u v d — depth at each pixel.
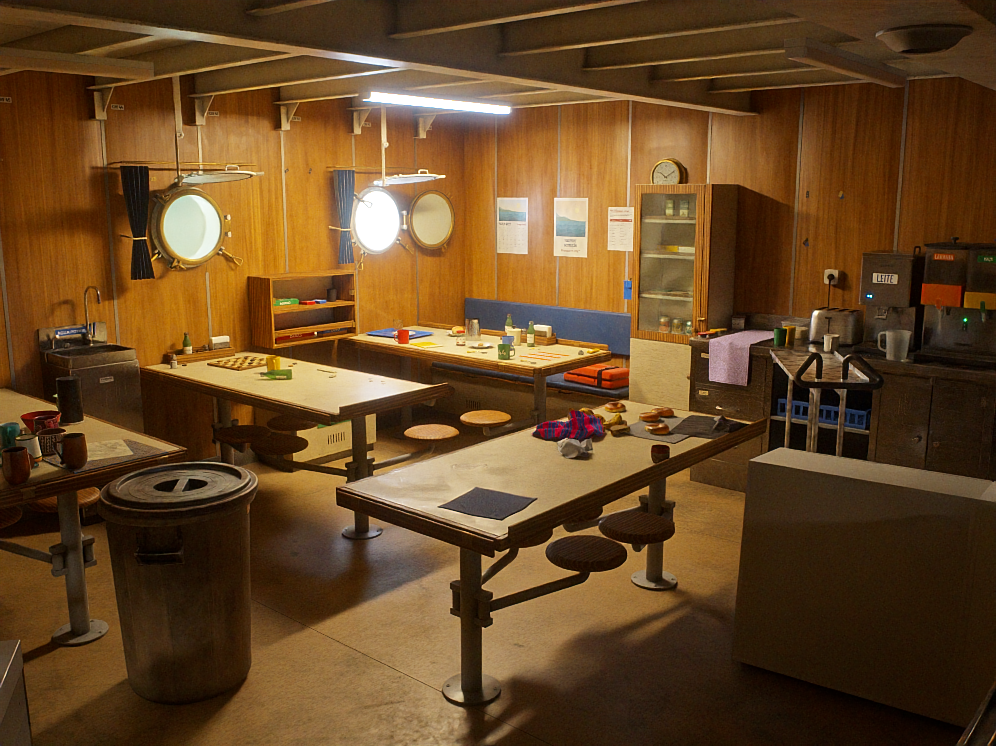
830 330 5.130
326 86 5.511
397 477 3.247
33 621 3.755
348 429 6.084
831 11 1.788
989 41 2.110
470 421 5.298
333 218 6.274
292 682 3.299
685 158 5.930
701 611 3.864
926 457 4.635
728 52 3.819
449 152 7.046
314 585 4.125
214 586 3.084
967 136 4.821
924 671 3.004
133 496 3.072
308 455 5.853
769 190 5.589
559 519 2.852
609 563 3.262
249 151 5.704
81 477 3.277
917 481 3.098
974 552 2.894
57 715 3.071
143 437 3.774
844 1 1.692
